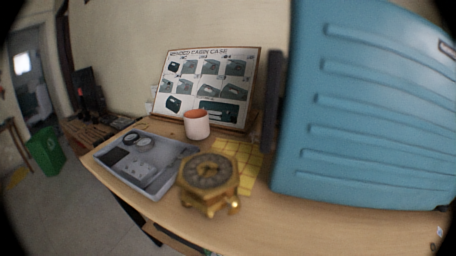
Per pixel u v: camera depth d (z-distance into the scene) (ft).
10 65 3.988
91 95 3.502
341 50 0.463
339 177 0.707
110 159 1.241
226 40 2.076
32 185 2.794
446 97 0.271
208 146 1.512
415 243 0.387
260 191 1.031
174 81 2.033
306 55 0.529
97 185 3.649
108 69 3.403
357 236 0.623
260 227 0.790
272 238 0.722
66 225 2.222
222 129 1.727
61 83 5.584
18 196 2.074
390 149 0.524
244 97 1.697
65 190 3.167
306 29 0.481
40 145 2.944
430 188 0.443
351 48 0.442
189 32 2.201
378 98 0.472
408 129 0.444
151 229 1.971
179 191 1.024
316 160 0.720
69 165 4.187
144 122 1.952
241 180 1.125
